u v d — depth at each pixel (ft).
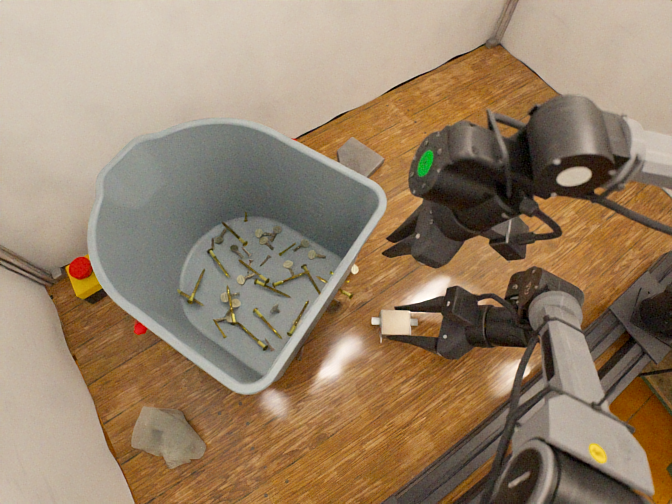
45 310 2.098
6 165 1.584
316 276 2.180
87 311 2.224
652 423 4.545
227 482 1.876
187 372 2.094
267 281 2.234
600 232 2.457
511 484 0.774
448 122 2.811
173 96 1.854
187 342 1.388
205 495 1.850
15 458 1.293
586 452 0.735
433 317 2.228
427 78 2.992
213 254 2.316
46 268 2.260
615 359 2.073
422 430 1.984
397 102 2.884
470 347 1.799
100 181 1.577
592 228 2.468
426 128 2.785
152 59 1.630
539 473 0.701
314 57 2.207
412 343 1.994
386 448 1.949
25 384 1.567
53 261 2.252
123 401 2.025
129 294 1.511
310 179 1.793
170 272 2.166
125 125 1.830
